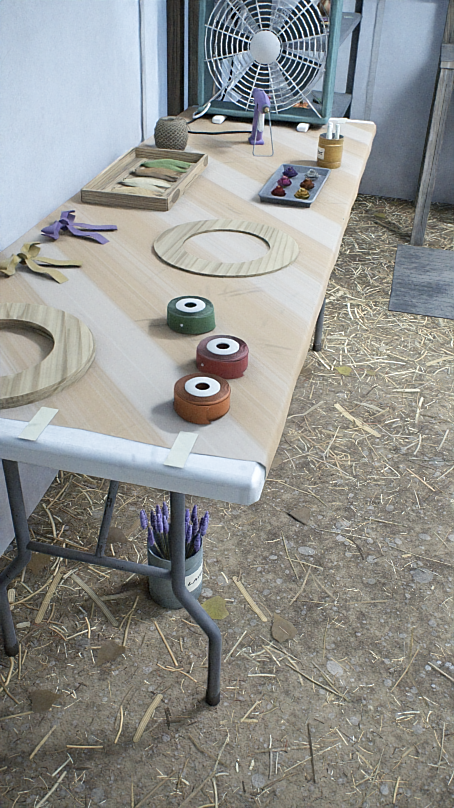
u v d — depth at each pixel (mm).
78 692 1461
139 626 1600
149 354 1100
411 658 1555
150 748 1370
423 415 2300
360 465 2085
